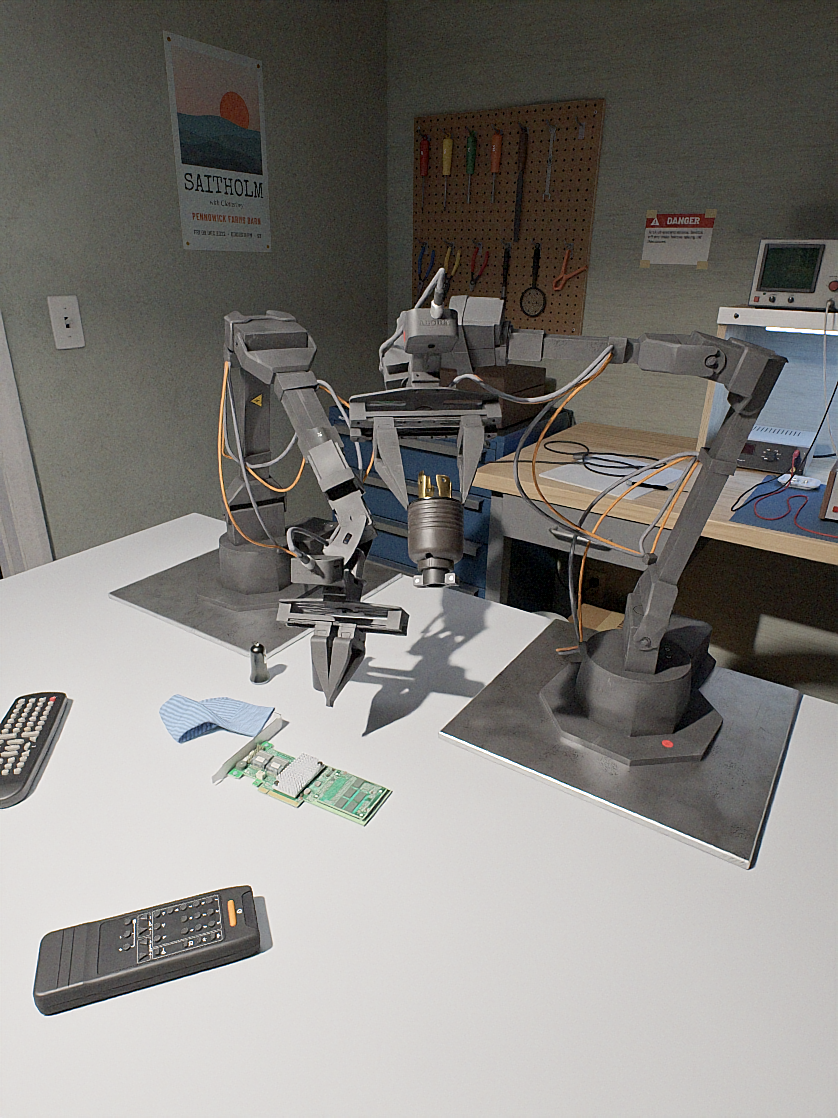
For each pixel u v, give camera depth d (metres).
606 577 2.358
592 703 0.840
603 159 1.949
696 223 1.869
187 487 1.978
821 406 1.842
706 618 2.206
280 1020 0.534
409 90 2.202
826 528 1.368
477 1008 0.545
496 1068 0.505
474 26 2.030
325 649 0.784
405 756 0.814
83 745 0.822
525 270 2.154
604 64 1.873
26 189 1.457
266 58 1.851
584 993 0.557
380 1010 0.542
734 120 1.750
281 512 1.162
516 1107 0.482
